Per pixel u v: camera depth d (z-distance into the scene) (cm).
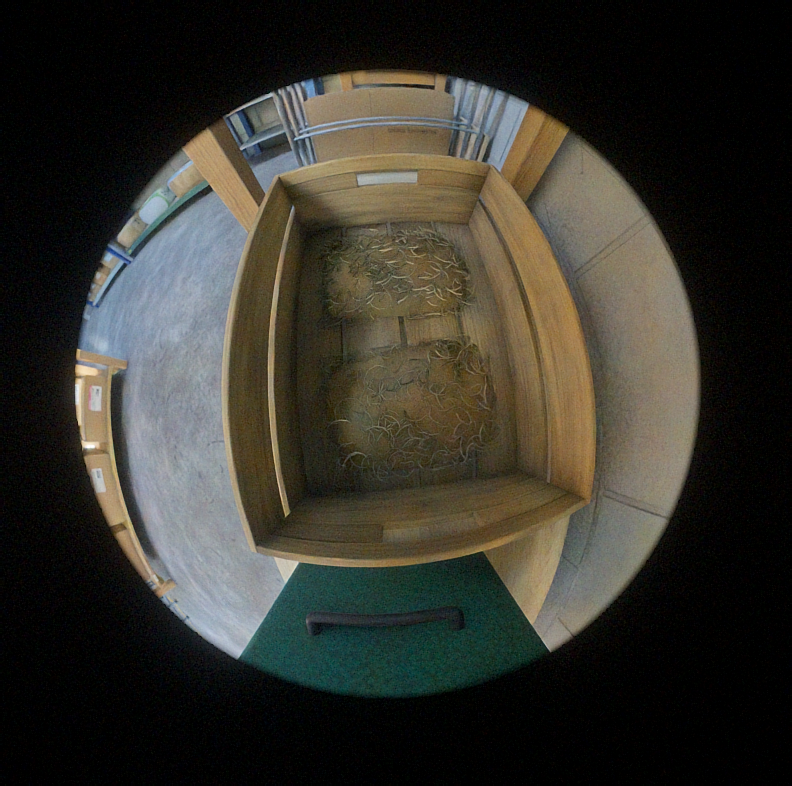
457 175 20.5
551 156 13.8
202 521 43.2
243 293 15.9
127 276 60.7
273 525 16.2
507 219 20.1
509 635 6.5
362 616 11.0
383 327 29.8
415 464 26.9
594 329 24.8
